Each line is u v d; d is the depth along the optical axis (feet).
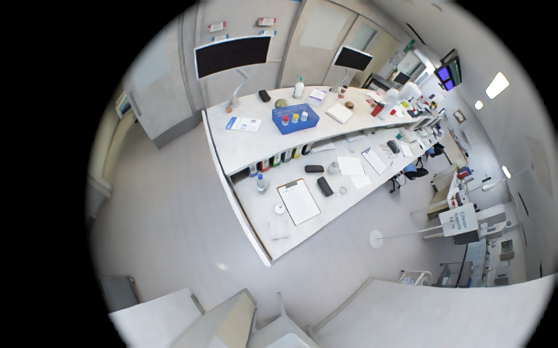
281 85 6.442
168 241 3.466
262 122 2.738
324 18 2.935
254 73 4.929
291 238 3.103
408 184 9.641
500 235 8.963
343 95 4.287
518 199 5.271
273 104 3.009
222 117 2.393
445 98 12.744
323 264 5.777
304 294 5.119
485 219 12.520
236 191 2.911
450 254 9.995
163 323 1.125
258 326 3.973
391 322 3.117
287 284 5.017
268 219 3.031
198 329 1.733
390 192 8.495
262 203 3.076
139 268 2.195
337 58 2.645
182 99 3.042
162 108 2.416
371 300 4.692
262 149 2.563
